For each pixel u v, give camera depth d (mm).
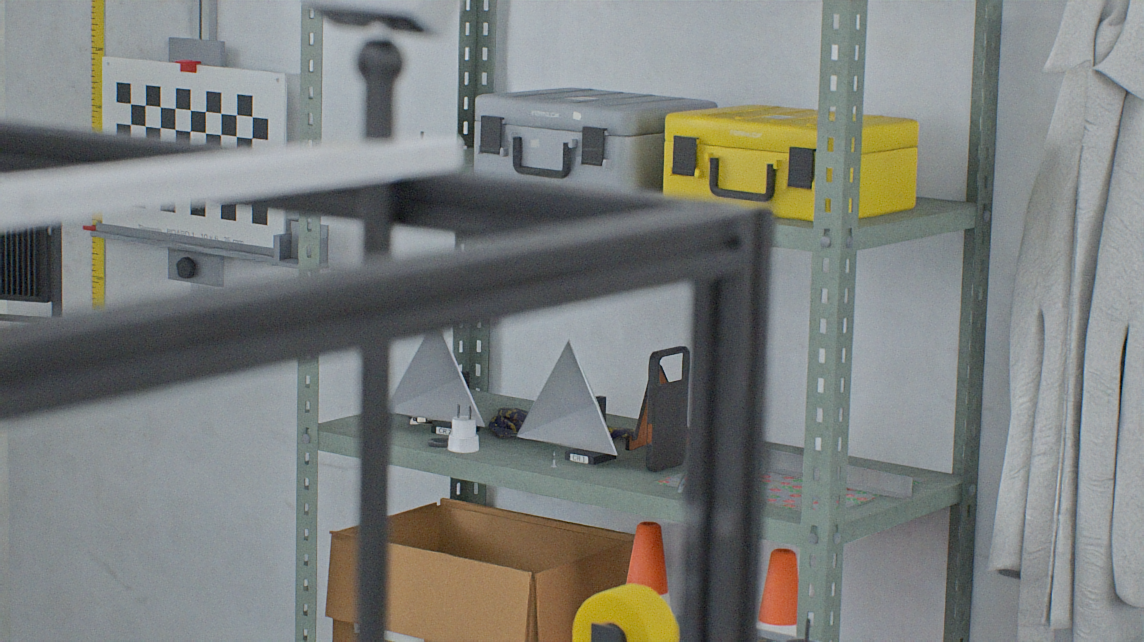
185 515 4738
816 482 3464
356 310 1074
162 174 1243
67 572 4936
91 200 1207
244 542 4661
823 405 3444
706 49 3981
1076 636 3606
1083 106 3561
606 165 3652
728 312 1303
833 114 3637
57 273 3717
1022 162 3699
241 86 4481
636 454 3868
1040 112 3674
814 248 3424
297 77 4461
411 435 3952
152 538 4794
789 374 3963
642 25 4043
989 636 3818
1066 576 3597
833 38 3371
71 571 4930
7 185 1186
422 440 3921
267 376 4581
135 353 975
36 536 4974
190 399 4696
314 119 3895
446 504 4249
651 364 3730
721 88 3973
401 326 1088
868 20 3814
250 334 1024
